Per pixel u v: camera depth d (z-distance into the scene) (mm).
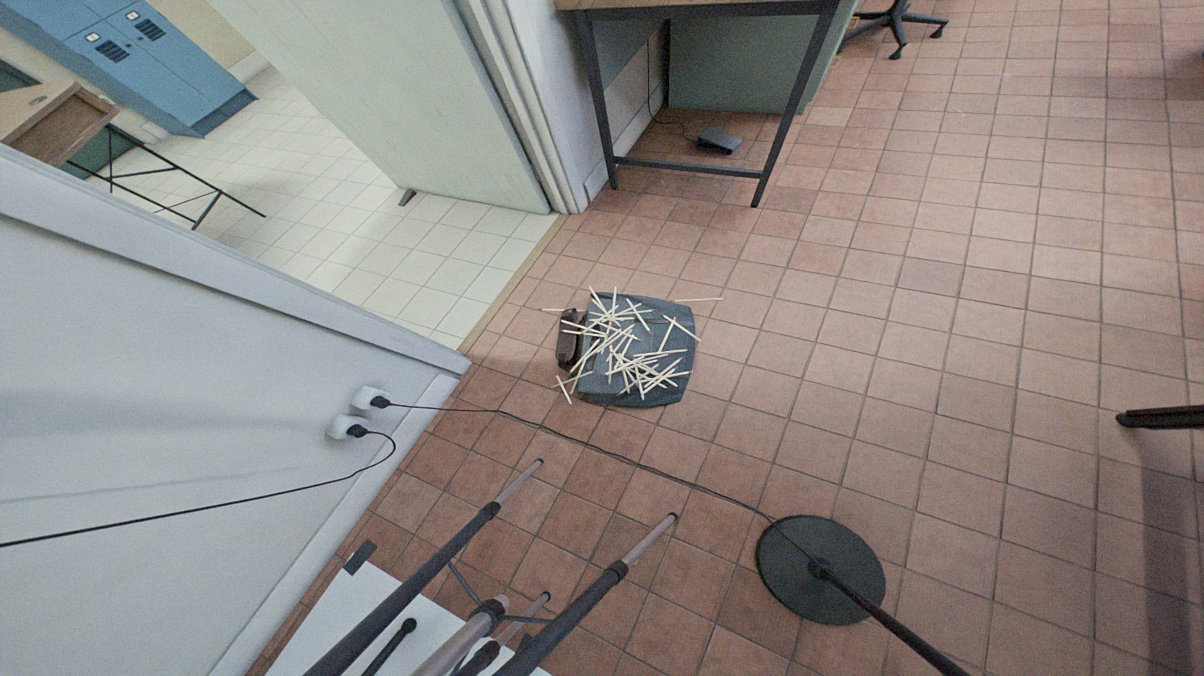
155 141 2619
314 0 930
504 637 592
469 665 473
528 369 1232
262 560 864
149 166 2474
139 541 625
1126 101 1335
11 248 400
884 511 880
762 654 798
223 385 638
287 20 1031
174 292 532
